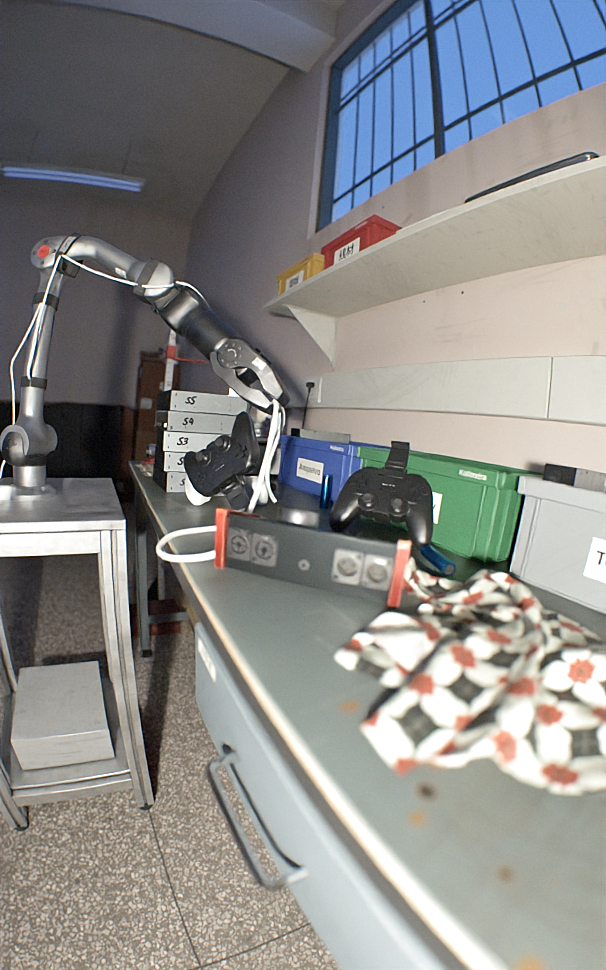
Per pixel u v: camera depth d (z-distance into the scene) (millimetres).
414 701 179
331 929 141
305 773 151
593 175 289
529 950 51
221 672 311
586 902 61
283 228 1587
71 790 552
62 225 3046
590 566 323
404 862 96
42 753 569
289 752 166
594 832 90
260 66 1495
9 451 528
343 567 346
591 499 319
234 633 261
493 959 52
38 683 717
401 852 101
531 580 388
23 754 547
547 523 373
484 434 739
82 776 585
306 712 185
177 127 2100
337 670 226
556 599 345
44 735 574
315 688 207
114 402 3800
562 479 370
